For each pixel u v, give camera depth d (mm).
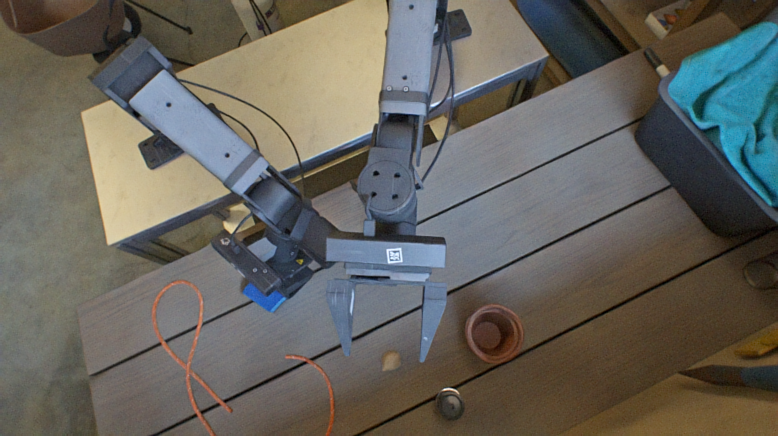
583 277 744
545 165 822
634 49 1308
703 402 522
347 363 730
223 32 2134
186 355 759
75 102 2066
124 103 494
